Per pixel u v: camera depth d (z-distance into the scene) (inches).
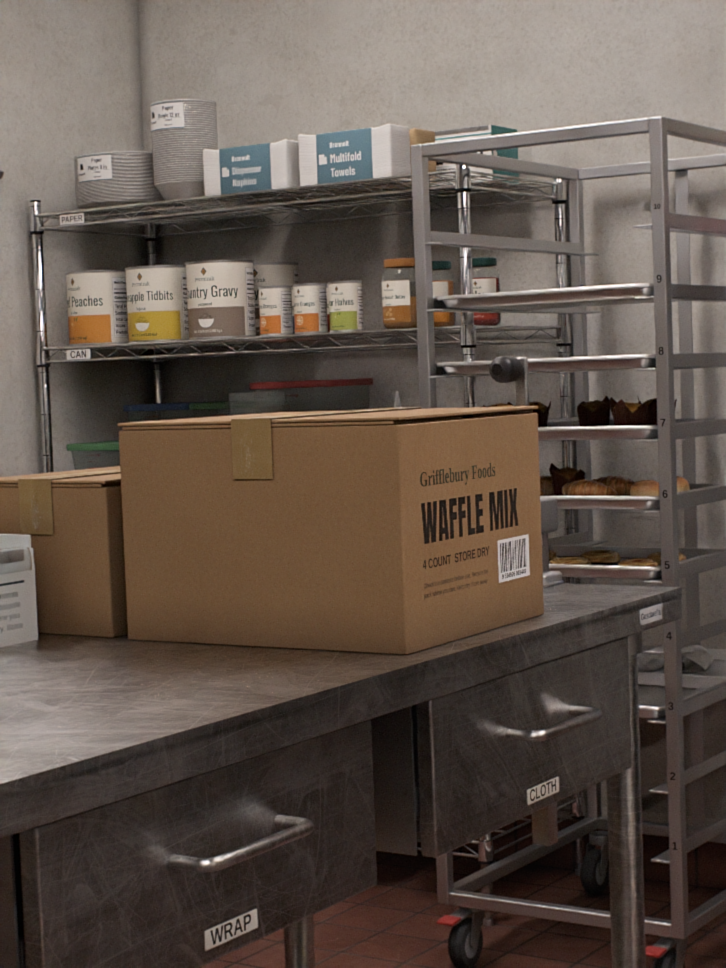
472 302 138.30
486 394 170.83
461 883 144.39
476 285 157.83
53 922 52.31
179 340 170.76
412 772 69.83
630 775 86.74
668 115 159.01
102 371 185.72
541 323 167.18
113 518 77.32
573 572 134.87
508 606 76.69
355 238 177.48
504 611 76.38
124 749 54.00
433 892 163.92
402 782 70.12
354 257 177.70
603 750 81.63
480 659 71.40
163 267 169.85
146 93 190.21
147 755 54.86
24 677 67.74
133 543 76.00
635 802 86.91
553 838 93.25
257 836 60.35
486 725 72.92
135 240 189.89
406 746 69.90
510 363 89.26
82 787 52.49
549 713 77.36
